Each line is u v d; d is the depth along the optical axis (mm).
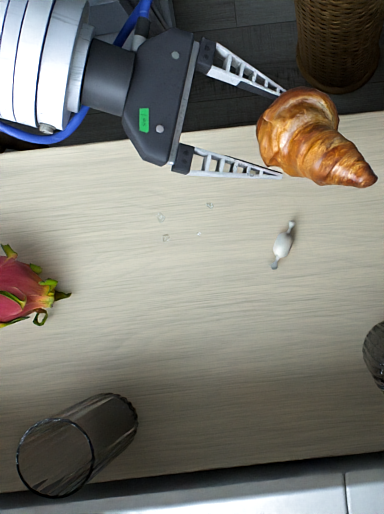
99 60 318
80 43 307
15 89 289
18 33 275
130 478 473
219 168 379
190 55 354
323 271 478
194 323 477
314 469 488
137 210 481
